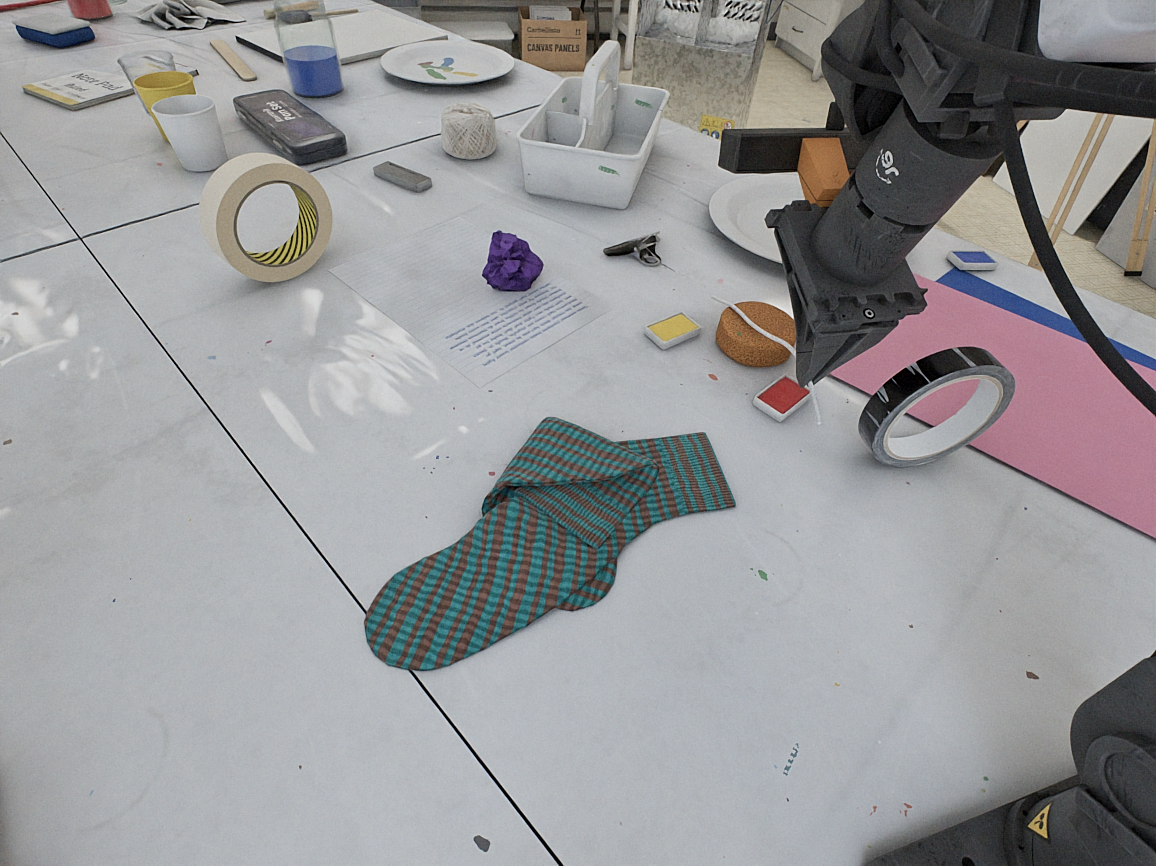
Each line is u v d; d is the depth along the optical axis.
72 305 0.559
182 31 1.142
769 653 0.364
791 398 0.508
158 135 0.821
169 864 0.279
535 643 0.361
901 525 0.434
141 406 0.476
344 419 0.478
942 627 0.381
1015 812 0.296
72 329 0.536
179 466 0.438
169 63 0.994
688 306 0.606
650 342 0.565
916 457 0.465
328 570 0.387
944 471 0.472
